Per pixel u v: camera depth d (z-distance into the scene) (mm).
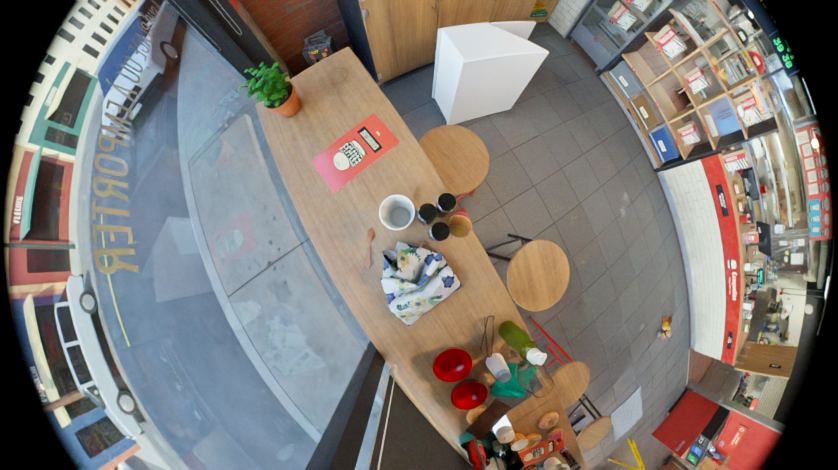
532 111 1641
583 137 1635
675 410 1375
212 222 1601
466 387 622
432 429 538
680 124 1178
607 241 1603
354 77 669
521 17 1286
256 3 688
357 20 975
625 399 1539
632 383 1547
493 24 946
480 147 955
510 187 1615
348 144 658
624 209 1615
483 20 1235
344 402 396
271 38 1012
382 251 625
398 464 302
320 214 652
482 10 1120
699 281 1352
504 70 1066
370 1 784
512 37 936
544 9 1511
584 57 1676
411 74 1650
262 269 1588
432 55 1469
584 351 1568
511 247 1600
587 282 1591
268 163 1619
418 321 641
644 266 1595
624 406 1529
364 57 1404
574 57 1674
